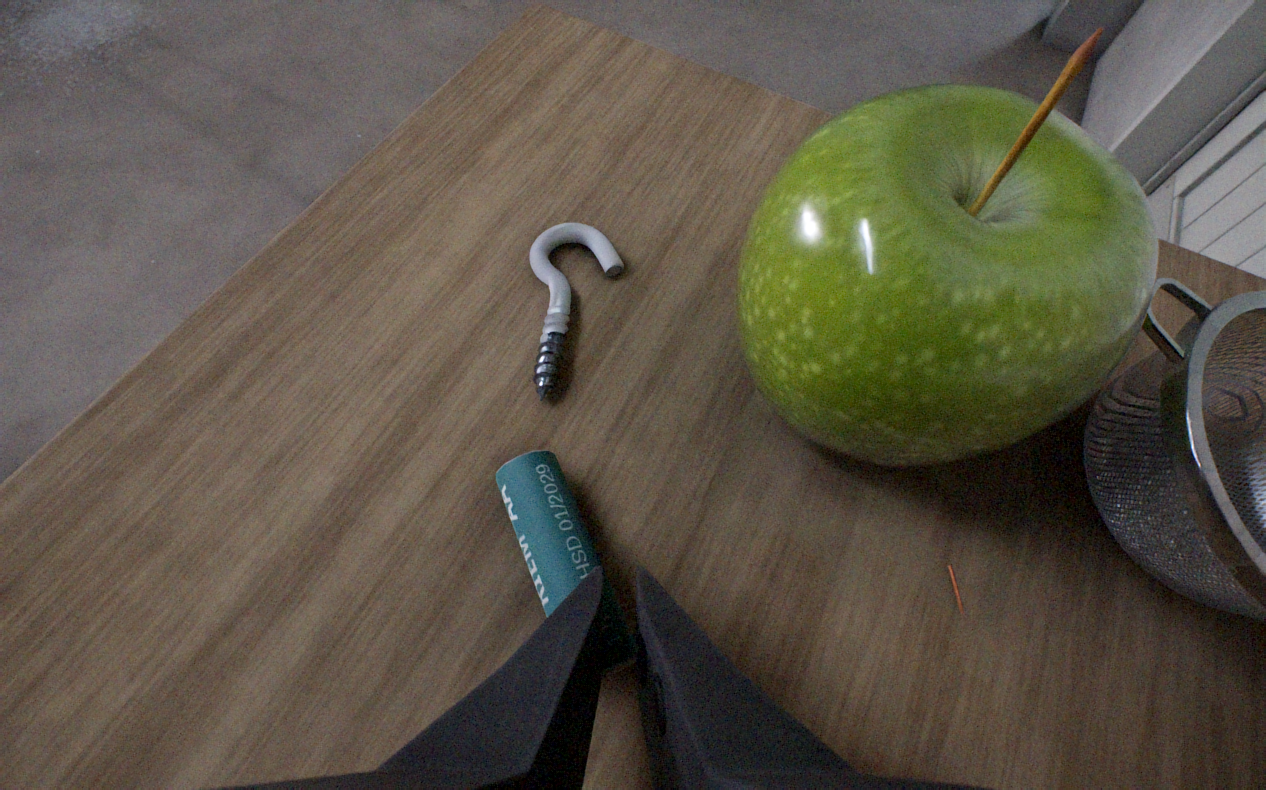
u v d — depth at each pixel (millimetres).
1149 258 97
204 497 138
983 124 105
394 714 120
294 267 170
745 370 162
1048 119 105
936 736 123
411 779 55
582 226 175
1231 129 1056
